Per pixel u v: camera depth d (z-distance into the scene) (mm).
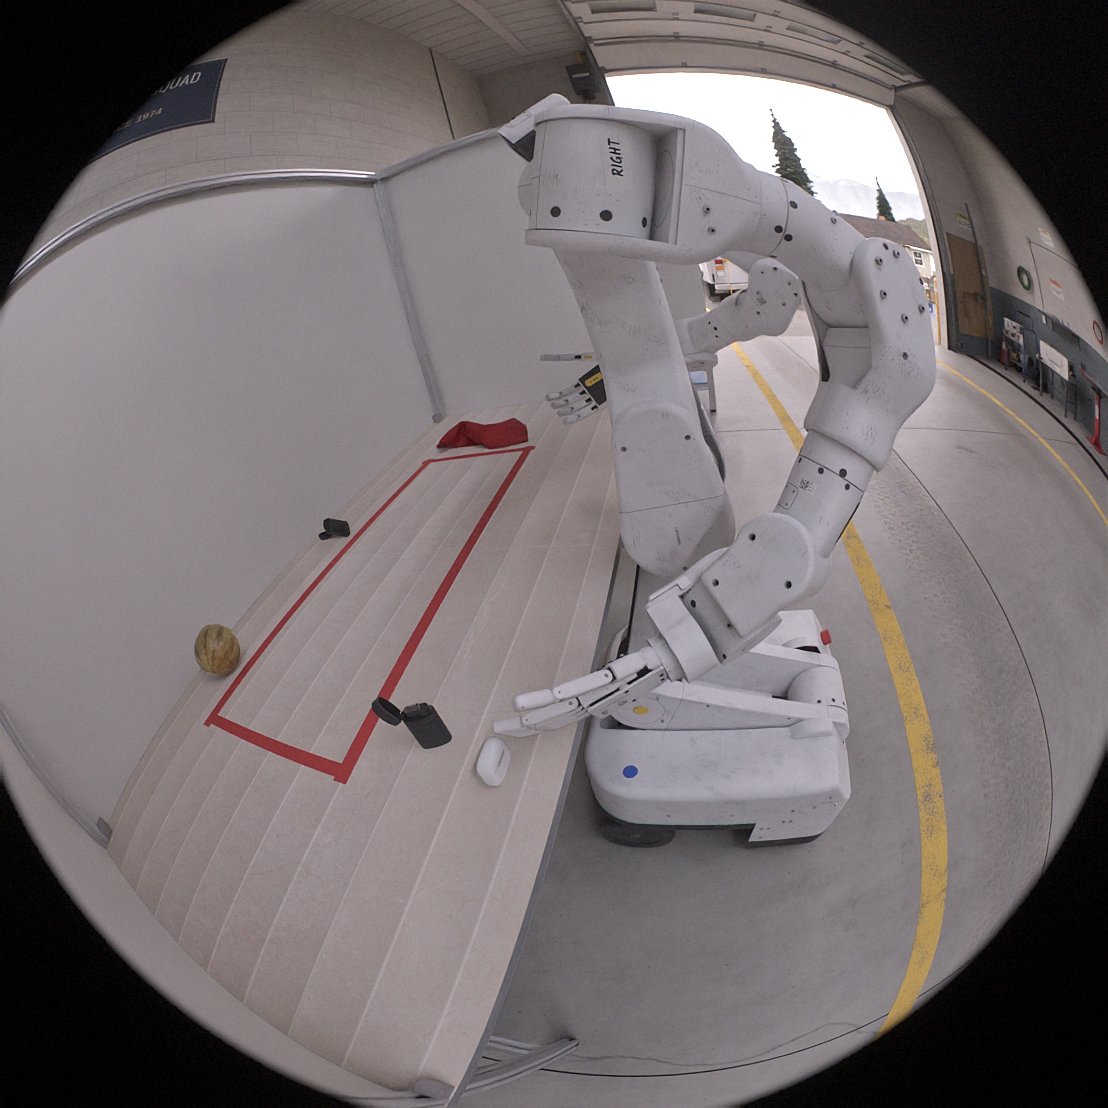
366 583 844
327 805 449
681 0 1276
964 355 3998
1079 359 1492
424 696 582
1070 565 1022
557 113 237
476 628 677
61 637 388
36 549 344
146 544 611
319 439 1097
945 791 757
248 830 411
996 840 480
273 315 896
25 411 278
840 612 1467
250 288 806
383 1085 99
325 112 1601
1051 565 1116
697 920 775
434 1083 119
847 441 335
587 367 1469
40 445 339
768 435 2783
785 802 707
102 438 495
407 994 241
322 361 1088
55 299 266
